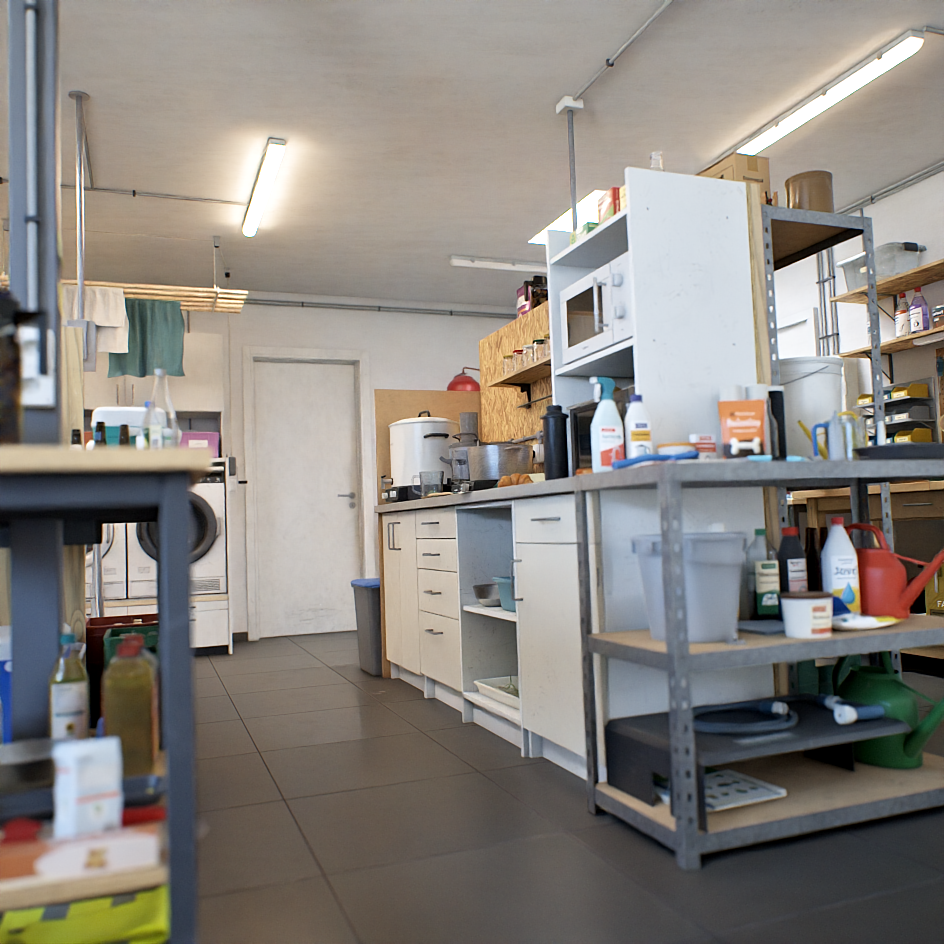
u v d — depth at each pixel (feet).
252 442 21.016
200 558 18.490
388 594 14.614
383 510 14.327
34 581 6.361
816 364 9.169
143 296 16.781
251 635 20.693
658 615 7.026
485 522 11.501
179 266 19.190
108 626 9.954
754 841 6.431
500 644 11.457
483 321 23.467
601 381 7.601
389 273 20.292
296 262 19.212
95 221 16.301
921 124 13.492
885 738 7.721
